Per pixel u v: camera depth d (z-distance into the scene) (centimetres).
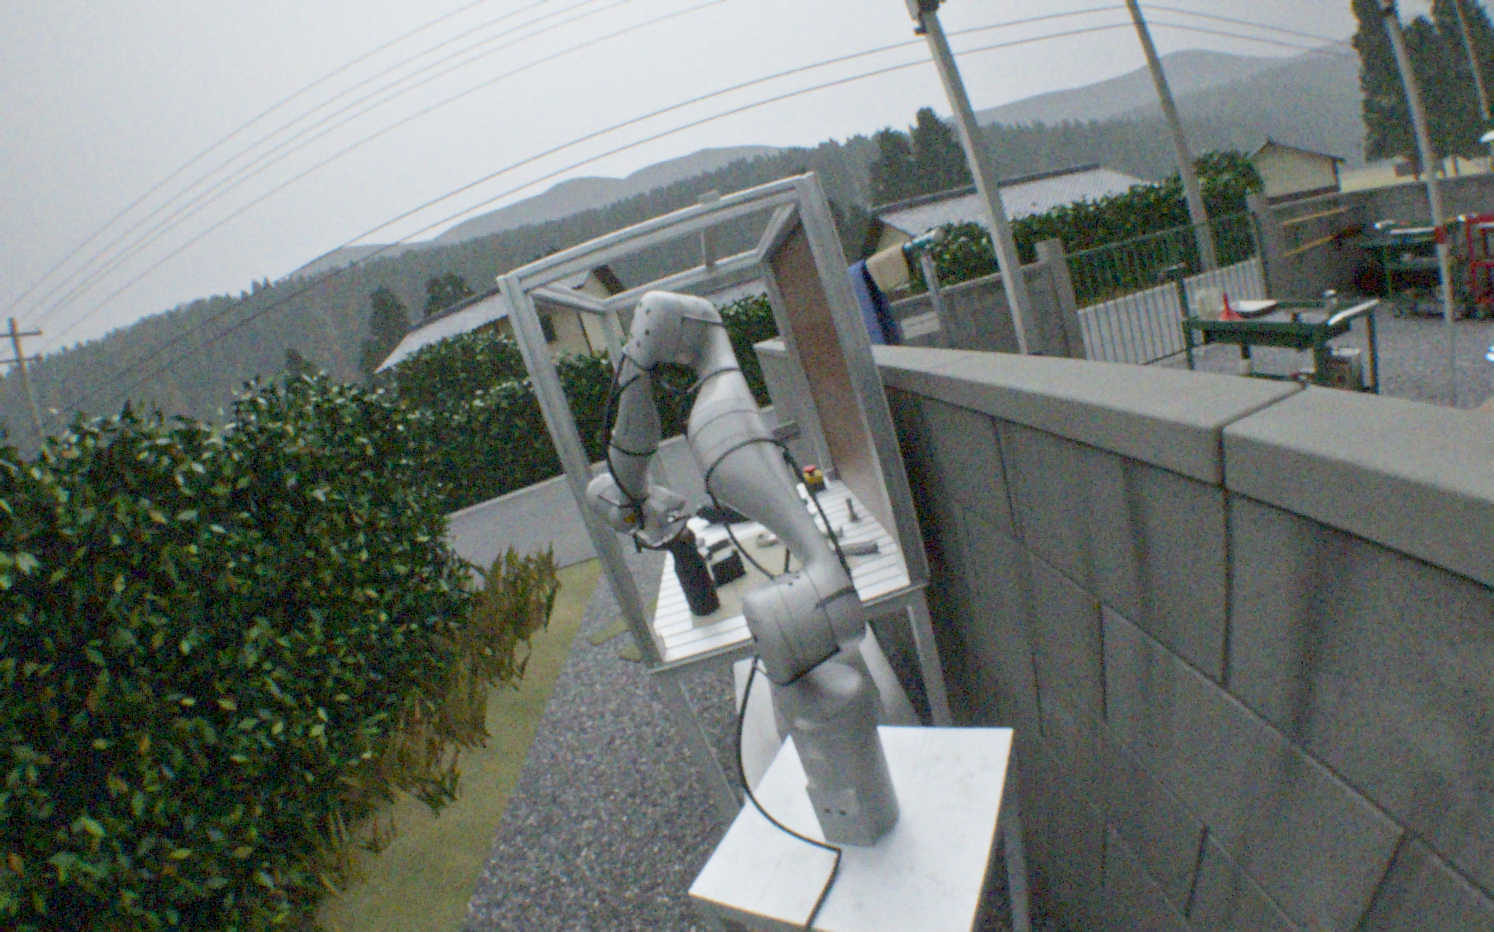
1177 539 42.4
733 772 183.0
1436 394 215.1
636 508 90.0
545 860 161.0
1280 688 32.1
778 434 110.4
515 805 191.8
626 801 181.8
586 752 215.6
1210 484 37.1
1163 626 46.9
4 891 56.5
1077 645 66.4
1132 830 59.0
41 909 63.7
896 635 209.7
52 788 90.8
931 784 62.6
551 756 218.3
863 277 227.5
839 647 52.0
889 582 118.6
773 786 71.0
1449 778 17.1
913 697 191.5
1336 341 357.1
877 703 137.8
